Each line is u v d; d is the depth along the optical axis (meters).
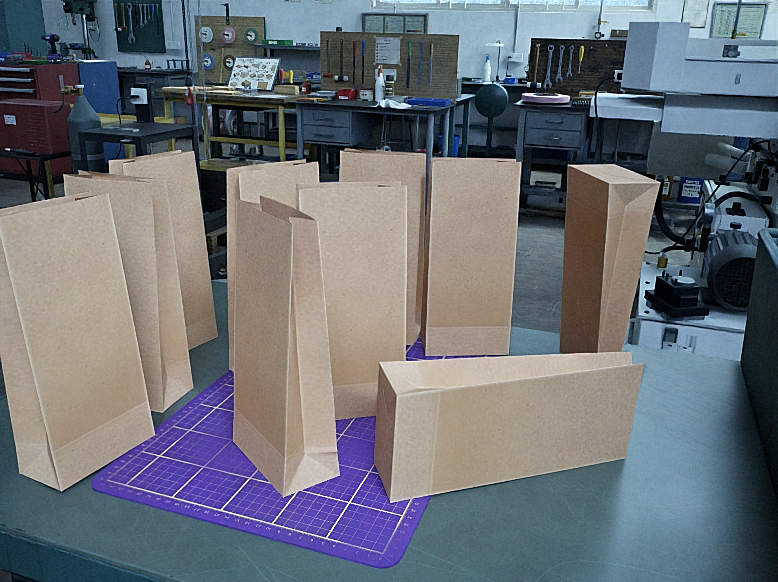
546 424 0.651
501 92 5.530
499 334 0.908
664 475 0.678
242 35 8.328
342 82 5.863
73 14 8.626
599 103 3.155
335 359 0.734
